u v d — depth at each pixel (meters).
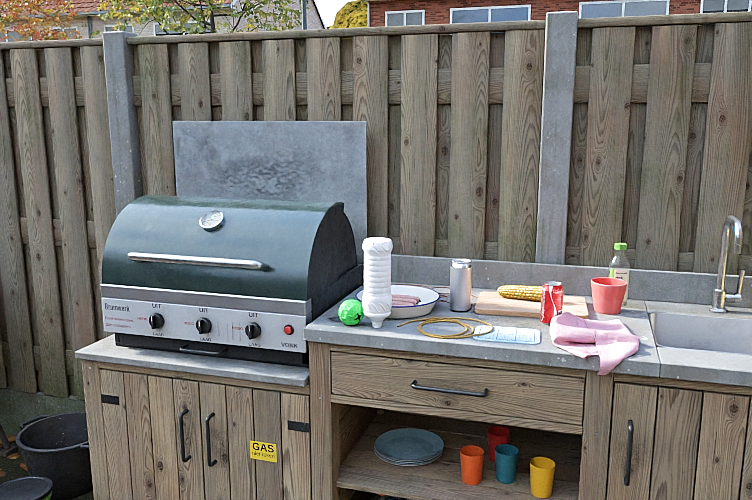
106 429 2.302
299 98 2.592
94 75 2.823
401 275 2.503
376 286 1.927
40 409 3.263
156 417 2.229
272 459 2.123
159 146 2.794
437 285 2.467
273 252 2.065
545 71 2.271
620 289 2.074
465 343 1.844
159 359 2.184
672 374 1.695
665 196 2.256
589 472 1.830
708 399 1.702
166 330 2.180
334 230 2.211
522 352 1.798
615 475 1.809
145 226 2.231
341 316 1.978
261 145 2.578
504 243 2.444
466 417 1.907
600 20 2.211
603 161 2.293
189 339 2.160
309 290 2.039
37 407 3.266
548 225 2.361
